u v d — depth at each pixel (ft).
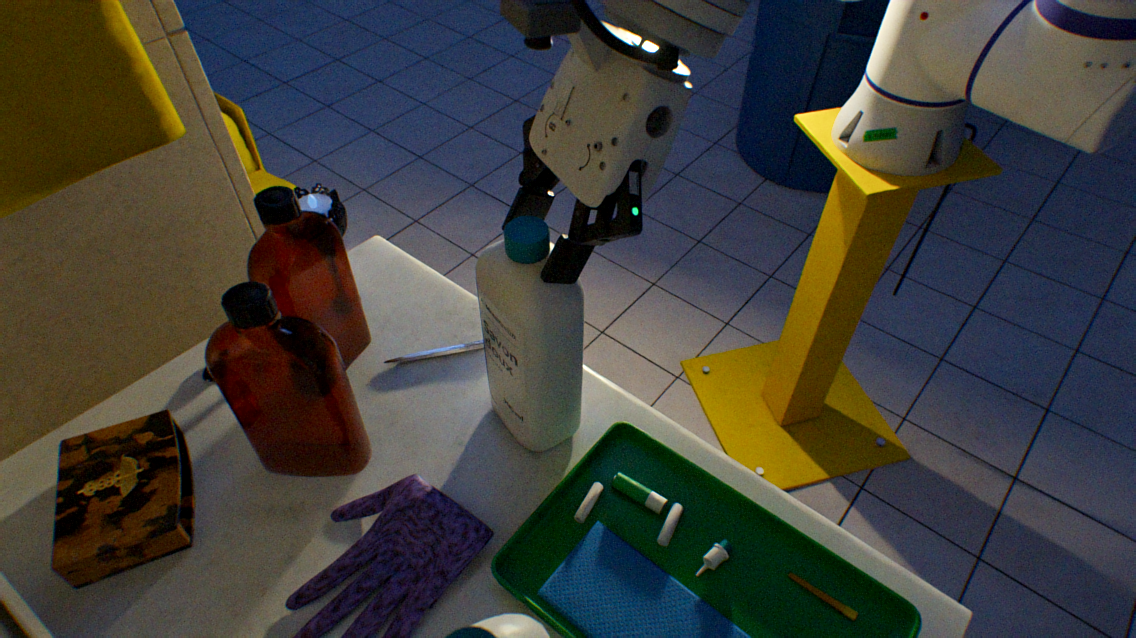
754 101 7.771
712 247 7.330
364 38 10.209
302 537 2.032
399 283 2.723
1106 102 3.019
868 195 3.772
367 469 2.177
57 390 2.674
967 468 5.617
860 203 4.215
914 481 5.528
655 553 1.999
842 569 1.960
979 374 6.249
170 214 2.667
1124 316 6.742
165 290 2.797
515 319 1.797
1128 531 5.316
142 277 2.702
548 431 2.144
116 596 1.929
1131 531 5.317
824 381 5.477
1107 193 7.978
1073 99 3.095
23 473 2.170
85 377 2.728
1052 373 6.273
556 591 1.919
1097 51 2.950
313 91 9.226
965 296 6.889
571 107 1.634
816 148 7.535
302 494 2.121
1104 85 3.013
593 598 1.907
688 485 2.143
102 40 1.925
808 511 2.107
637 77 1.496
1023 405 6.037
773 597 1.925
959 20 3.342
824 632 1.870
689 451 2.235
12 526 2.062
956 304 6.817
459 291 2.699
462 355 2.485
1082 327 6.642
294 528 2.050
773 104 7.512
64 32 1.866
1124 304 6.846
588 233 1.663
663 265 7.129
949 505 5.401
